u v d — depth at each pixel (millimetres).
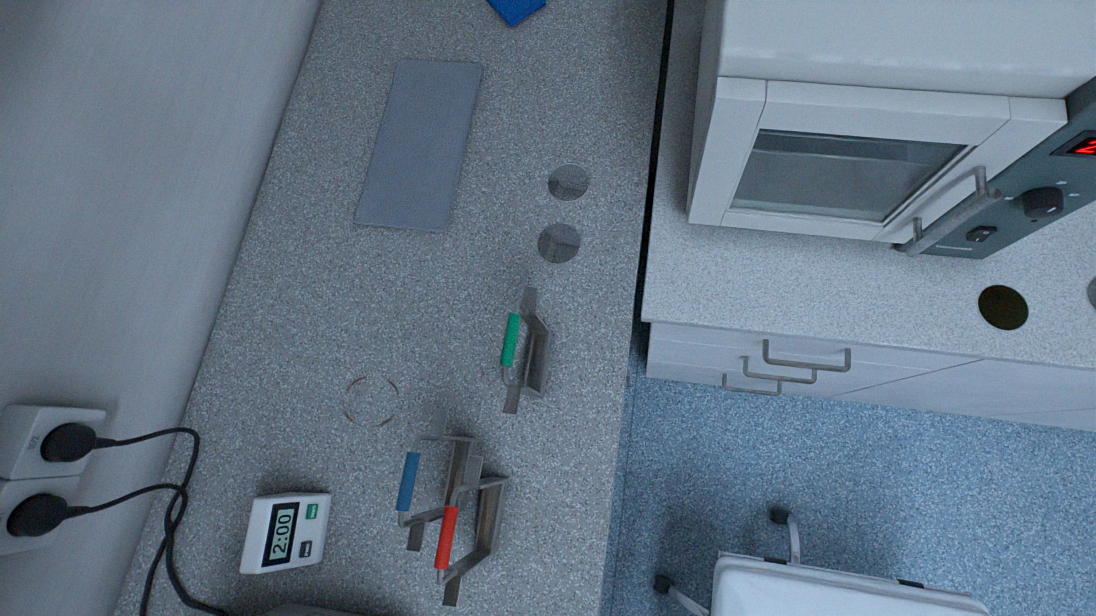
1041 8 461
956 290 755
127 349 691
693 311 771
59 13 582
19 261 568
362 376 774
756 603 994
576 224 820
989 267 762
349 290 813
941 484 1510
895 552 1470
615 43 911
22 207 566
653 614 1464
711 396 1619
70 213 610
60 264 605
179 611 701
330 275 823
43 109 576
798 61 468
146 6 671
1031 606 1417
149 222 702
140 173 683
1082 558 1441
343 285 816
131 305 690
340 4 975
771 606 991
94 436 598
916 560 1461
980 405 1265
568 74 899
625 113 871
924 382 1068
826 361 989
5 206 552
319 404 767
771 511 1518
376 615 684
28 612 619
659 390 1634
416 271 815
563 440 731
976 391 1090
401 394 763
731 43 470
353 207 854
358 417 758
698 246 798
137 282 694
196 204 769
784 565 1061
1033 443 1526
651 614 1464
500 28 936
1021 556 1449
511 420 743
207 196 786
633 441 1596
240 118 831
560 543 695
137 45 664
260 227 854
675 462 1572
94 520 676
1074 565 1437
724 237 799
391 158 863
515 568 690
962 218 559
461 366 769
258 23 847
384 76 923
